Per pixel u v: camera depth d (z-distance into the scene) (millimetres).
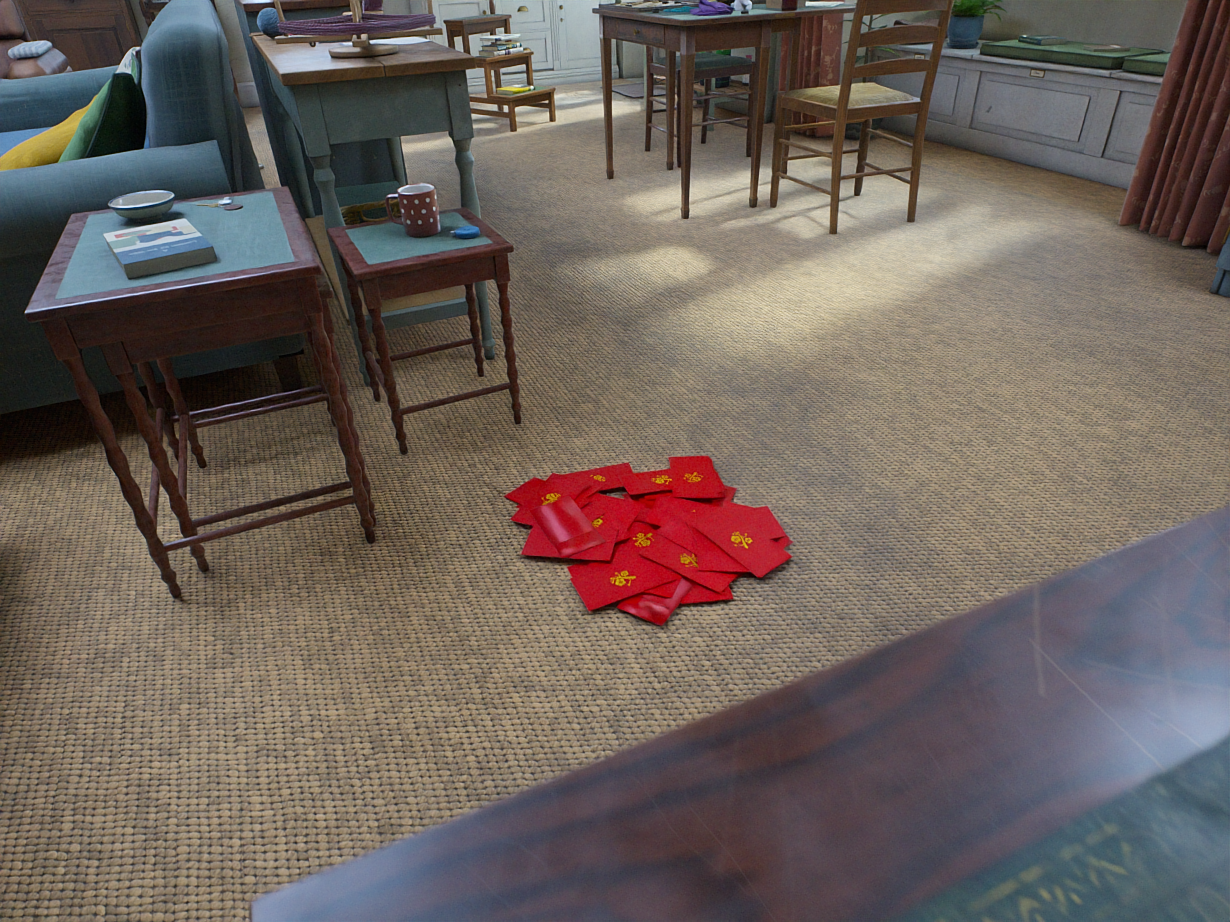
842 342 2231
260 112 5797
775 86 4811
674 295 2566
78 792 1102
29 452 1872
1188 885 203
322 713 1202
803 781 232
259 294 1236
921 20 4582
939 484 1646
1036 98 3694
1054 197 3345
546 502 1609
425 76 1789
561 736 1153
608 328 2364
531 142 4619
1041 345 2174
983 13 3930
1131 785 228
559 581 1433
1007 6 4215
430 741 1153
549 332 2354
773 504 1606
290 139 2643
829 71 4239
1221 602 287
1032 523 1529
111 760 1144
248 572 1482
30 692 1256
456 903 206
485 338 2173
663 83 5311
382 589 1431
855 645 1282
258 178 2025
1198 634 275
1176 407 1875
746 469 1715
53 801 1092
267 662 1292
